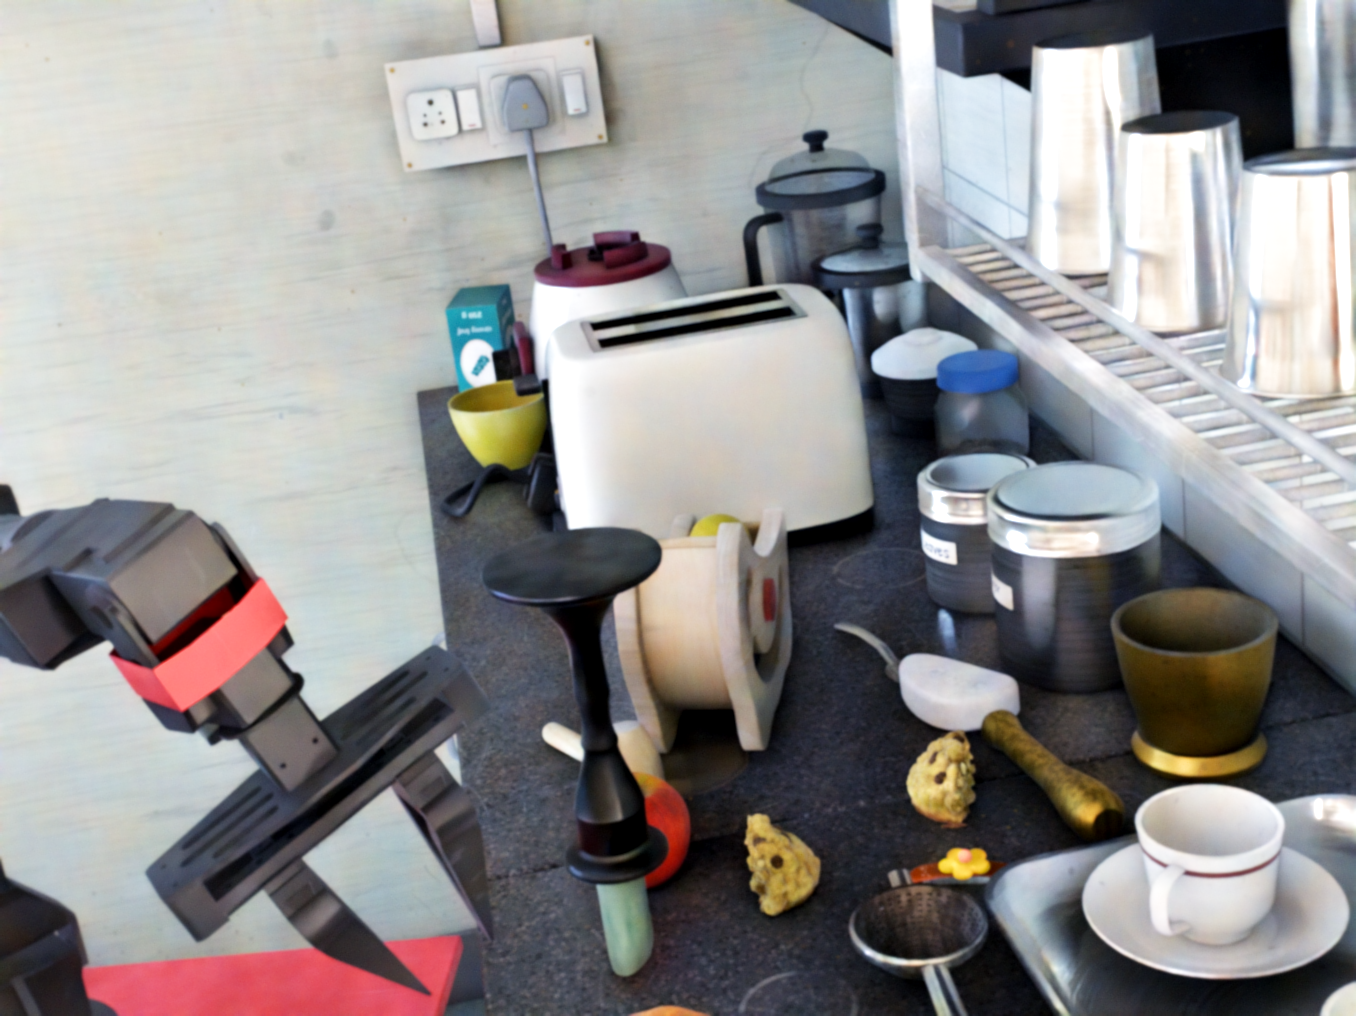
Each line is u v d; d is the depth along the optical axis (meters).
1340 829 1.121
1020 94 1.750
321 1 2.057
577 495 1.601
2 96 2.035
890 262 2.014
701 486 1.596
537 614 1.565
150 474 2.193
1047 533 1.288
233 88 2.071
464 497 1.848
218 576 0.763
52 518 0.823
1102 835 1.138
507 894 1.175
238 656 0.767
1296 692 1.294
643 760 1.204
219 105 2.074
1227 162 0.800
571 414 1.575
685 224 2.206
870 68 2.184
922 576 1.543
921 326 1.952
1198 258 0.806
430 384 2.215
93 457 2.176
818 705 1.356
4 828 2.304
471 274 2.181
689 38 2.137
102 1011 1.186
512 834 1.241
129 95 2.055
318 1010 1.299
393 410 2.218
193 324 2.146
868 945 1.052
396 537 2.269
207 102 2.071
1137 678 1.193
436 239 2.161
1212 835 1.063
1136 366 0.783
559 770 1.313
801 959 1.075
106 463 2.180
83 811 2.314
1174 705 1.182
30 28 2.018
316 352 2.180
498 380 1.985
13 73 2.029
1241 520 0.645
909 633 1.447
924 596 1.507
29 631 0.784
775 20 2.148
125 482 2.191
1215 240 0.805
